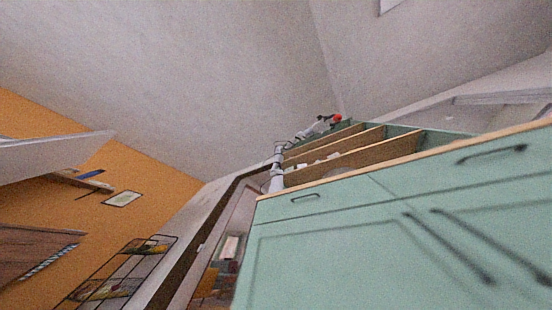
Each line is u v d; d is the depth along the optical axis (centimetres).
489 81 115.5
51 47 105.9
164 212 183.4
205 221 128.5
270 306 25.0
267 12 93.8
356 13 95.0
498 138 33.1
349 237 29.3
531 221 19.6
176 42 105.1
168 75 122.6
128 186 166.1
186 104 144.3
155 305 73.9
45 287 95.6
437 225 23.8
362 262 24.5
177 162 220.8
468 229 19.9
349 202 36.7
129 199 159.7
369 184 39.0
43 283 95.7
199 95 137.2
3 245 77.4
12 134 118.0
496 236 19.9
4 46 104.9
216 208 145.6
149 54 110.5
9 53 108.2
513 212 21.3
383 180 37.9
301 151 137.9
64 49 107.0
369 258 24.5
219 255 491.9
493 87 104.8
